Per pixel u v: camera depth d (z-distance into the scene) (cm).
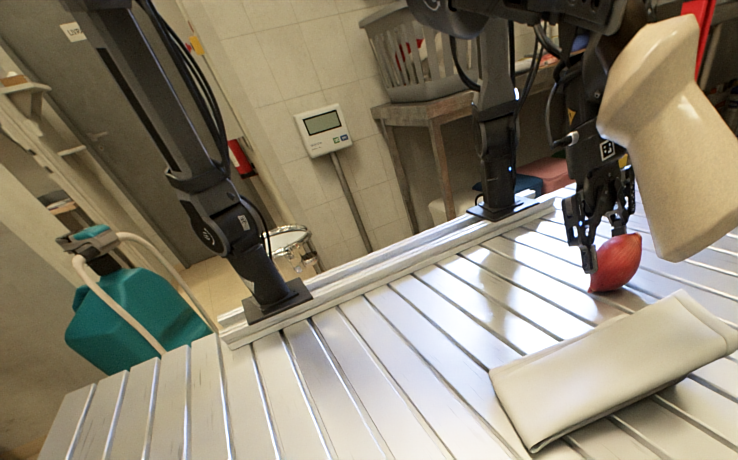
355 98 165.9
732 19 188.1
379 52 146.1
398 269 67.2
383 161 187.6
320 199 183.0
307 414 45.1
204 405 50.7
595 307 49.6
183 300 160.7
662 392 37.0
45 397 172.9
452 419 39.9
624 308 48.5
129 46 37.2
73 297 156.6
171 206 327.9
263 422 45.6
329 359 53.1
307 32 145.3
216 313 267.4
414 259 67.1
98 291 123.8
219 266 344.6
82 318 136.6
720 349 31.0
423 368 47.3
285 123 158.5
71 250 117.5
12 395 165.9
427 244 68.9
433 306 58.2
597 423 35.8
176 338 156.3
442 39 127.3
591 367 34.9
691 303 33.6
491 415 39.2
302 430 43.2
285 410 46.5
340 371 52.5
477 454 35.9
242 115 149.9
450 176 210.5
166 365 61.1
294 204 178.5
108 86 269.7
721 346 30.8
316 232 191.3
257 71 144.6
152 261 299.9
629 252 45.8
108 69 38.2
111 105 275.7
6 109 212.4
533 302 53.5
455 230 75.5
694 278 50.1
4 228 134.9
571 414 32.6
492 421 38.6
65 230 191.5
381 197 197.7
